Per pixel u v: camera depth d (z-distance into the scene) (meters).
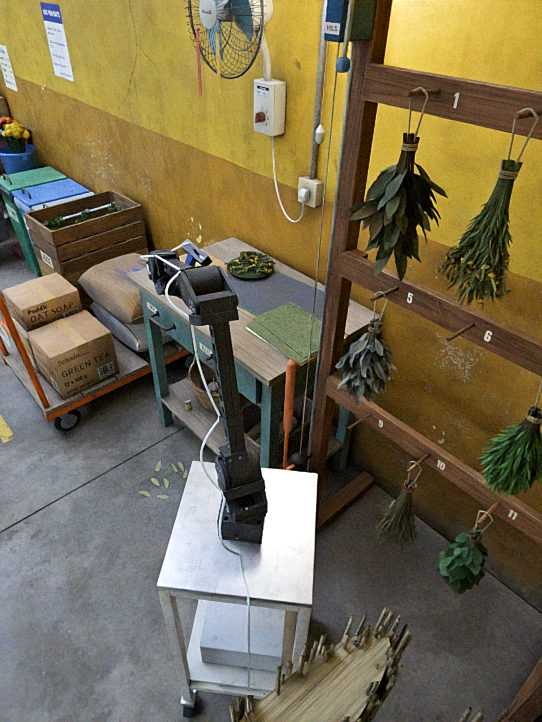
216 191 2.146
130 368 2.390
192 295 0.918
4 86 3.529
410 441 1.245
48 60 2.844
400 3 1.247
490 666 1.589
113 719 1.462
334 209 1.110
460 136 1.269
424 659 1.601
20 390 2.555
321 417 1.530
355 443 2.130
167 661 1.585
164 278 1.392
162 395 2.247
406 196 0.895
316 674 0.327
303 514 1.154
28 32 2.891
